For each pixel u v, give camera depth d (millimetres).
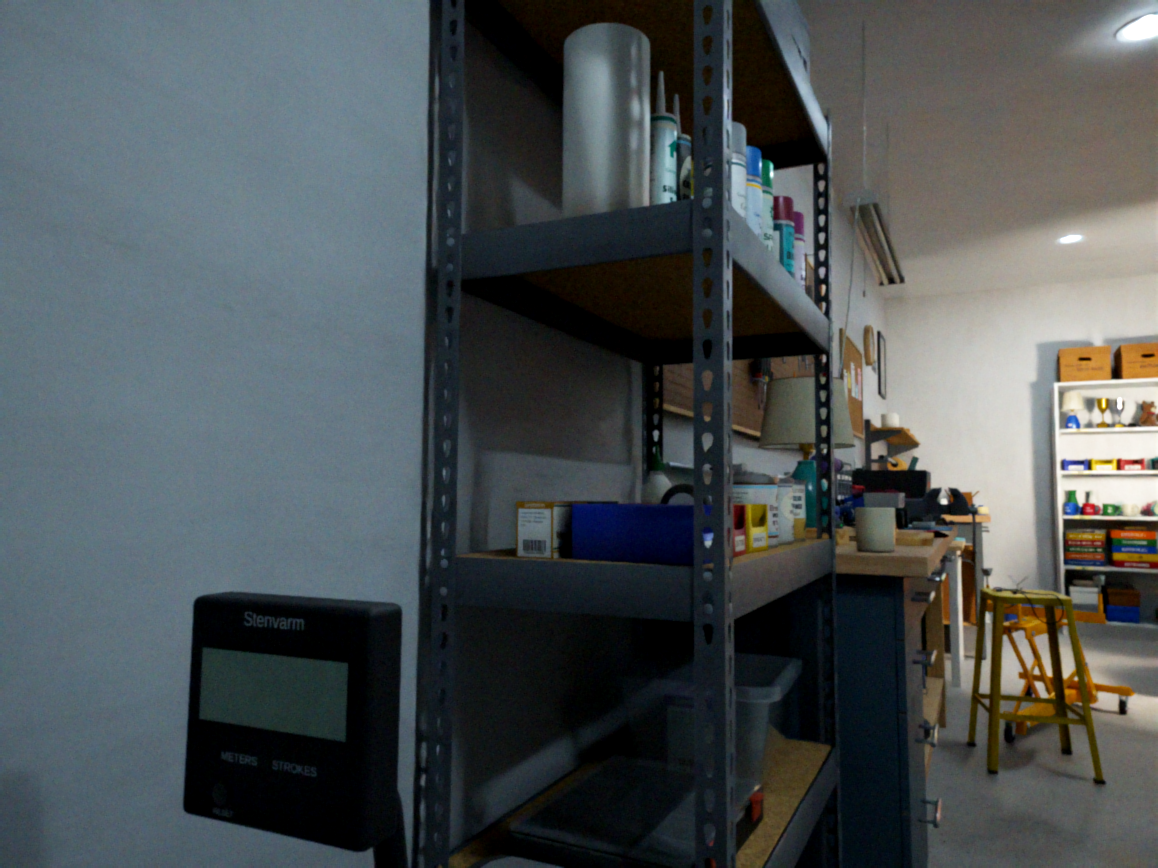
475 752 1296
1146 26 3170
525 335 1469
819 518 1751
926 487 4656
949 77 3526
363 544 1071
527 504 1143
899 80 3548
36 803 703
